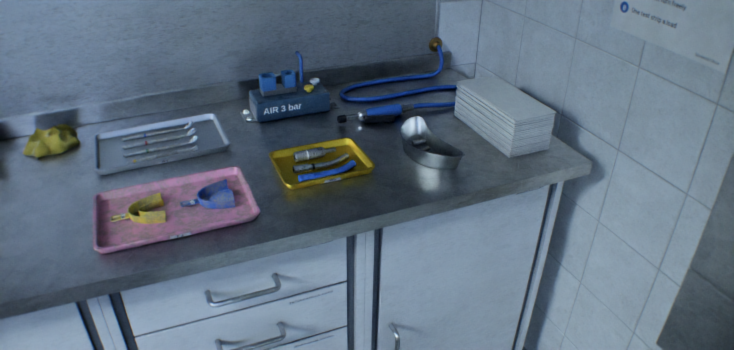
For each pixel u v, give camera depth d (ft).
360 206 3.302
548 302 5.153
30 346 2.912
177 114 4.361
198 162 3.710
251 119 4.265
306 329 3.748
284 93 4.324
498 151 3.929
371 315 3.931
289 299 3.547
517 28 4.801
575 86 4.282
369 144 3.976
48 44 3.825
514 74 4.980
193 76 4.419
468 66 5.513
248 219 3.118
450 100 4.691
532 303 4.743
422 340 4.353
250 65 4.579
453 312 4.340
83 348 3.069
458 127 4.246
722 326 2.309
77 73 4.015
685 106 3.365
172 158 3.688
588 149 4.288
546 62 4.544
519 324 4.896
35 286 2.612
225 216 3.167
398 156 3.834
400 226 3.638
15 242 2.904
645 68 3.607
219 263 2.926
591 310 4.593
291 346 3.767
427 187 3.498
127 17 3.980
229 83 4.525
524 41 4.752
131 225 3.065
